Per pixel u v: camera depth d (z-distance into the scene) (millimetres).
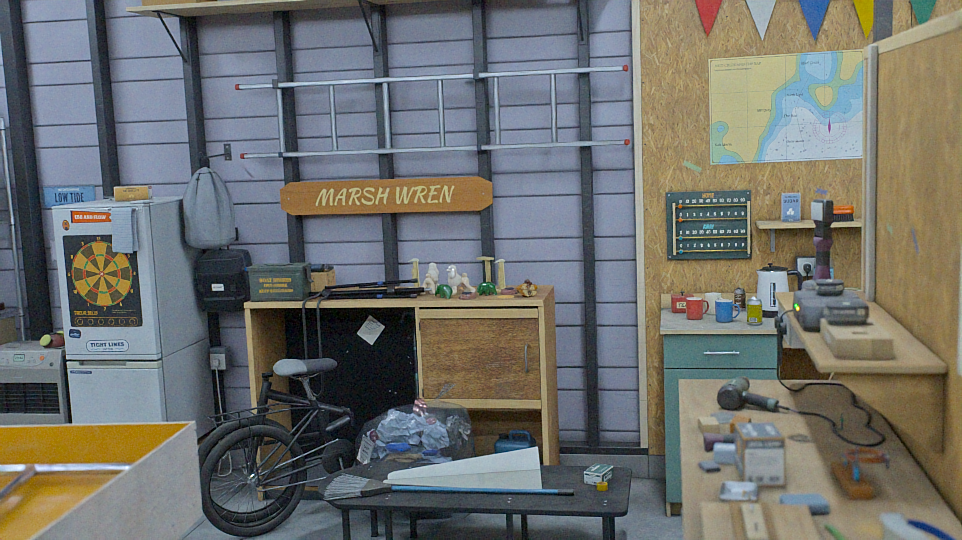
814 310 2706
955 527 2174
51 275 5668
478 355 4719
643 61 4845
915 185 2596
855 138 4721
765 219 4844
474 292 4927
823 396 3222
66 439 2887
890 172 2888
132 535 2481
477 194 5057
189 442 2825
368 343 5266
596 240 5101
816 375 4900
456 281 4863
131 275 4844
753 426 2534
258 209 5399
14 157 5500
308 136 5296
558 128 5073
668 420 4533
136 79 5422
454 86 5123
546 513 3904
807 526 2132
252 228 5419
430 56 5124
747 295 4887
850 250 4794
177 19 5335
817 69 4709
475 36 4970
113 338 4909
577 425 5248
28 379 4998
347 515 4119
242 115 5344
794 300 2914
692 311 4628
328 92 5244
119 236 4773
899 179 2776
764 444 2443
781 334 3087
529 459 4371
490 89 5093
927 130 2468
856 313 2539
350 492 4121
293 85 5081
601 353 5175
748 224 4827
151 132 5447
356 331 5269
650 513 4661
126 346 4902
